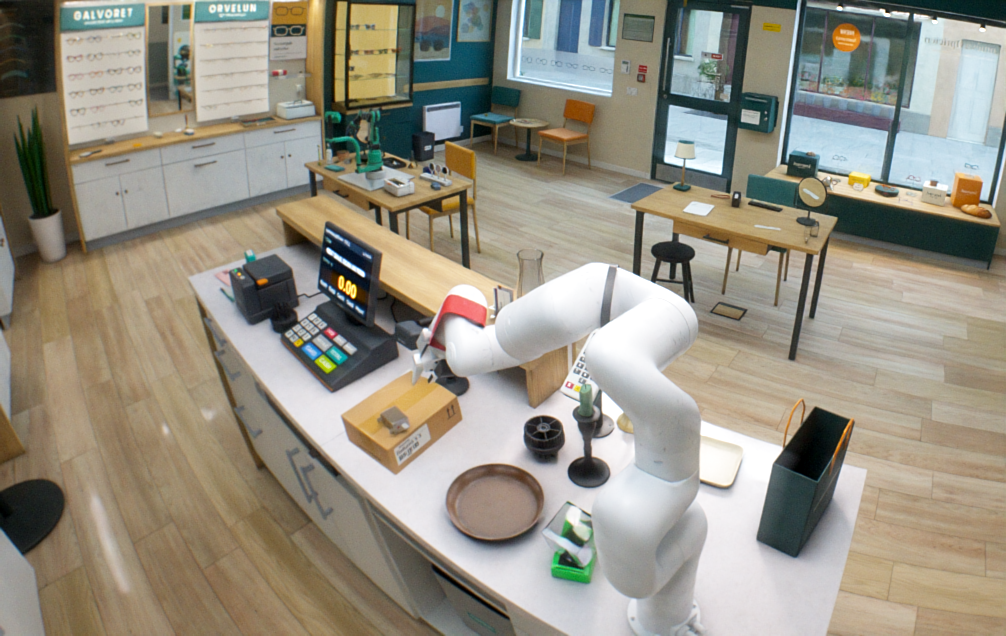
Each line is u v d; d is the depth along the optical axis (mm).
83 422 899
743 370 2896
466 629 1020
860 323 3572
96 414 981
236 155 3309
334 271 1169
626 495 517
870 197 5054
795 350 3028
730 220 3184
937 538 1749
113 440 945
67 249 1748
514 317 636
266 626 738
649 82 6180
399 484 804
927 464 2209
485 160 6162
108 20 2047
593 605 669
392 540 944
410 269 1372
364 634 907
